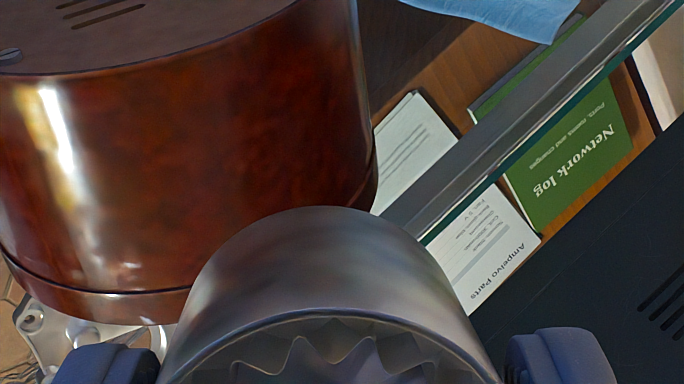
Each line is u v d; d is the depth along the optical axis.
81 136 0.227
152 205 0.241
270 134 0.243
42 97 0.221
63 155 0.232
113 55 0.222
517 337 0.116
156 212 0.243
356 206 0.286
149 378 0.116
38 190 0.242
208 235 0.251
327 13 0.245
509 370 0.117
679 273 0.623
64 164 0.234
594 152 0.985
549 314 0.654
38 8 0.250
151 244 0.249
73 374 0.109
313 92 0.249
